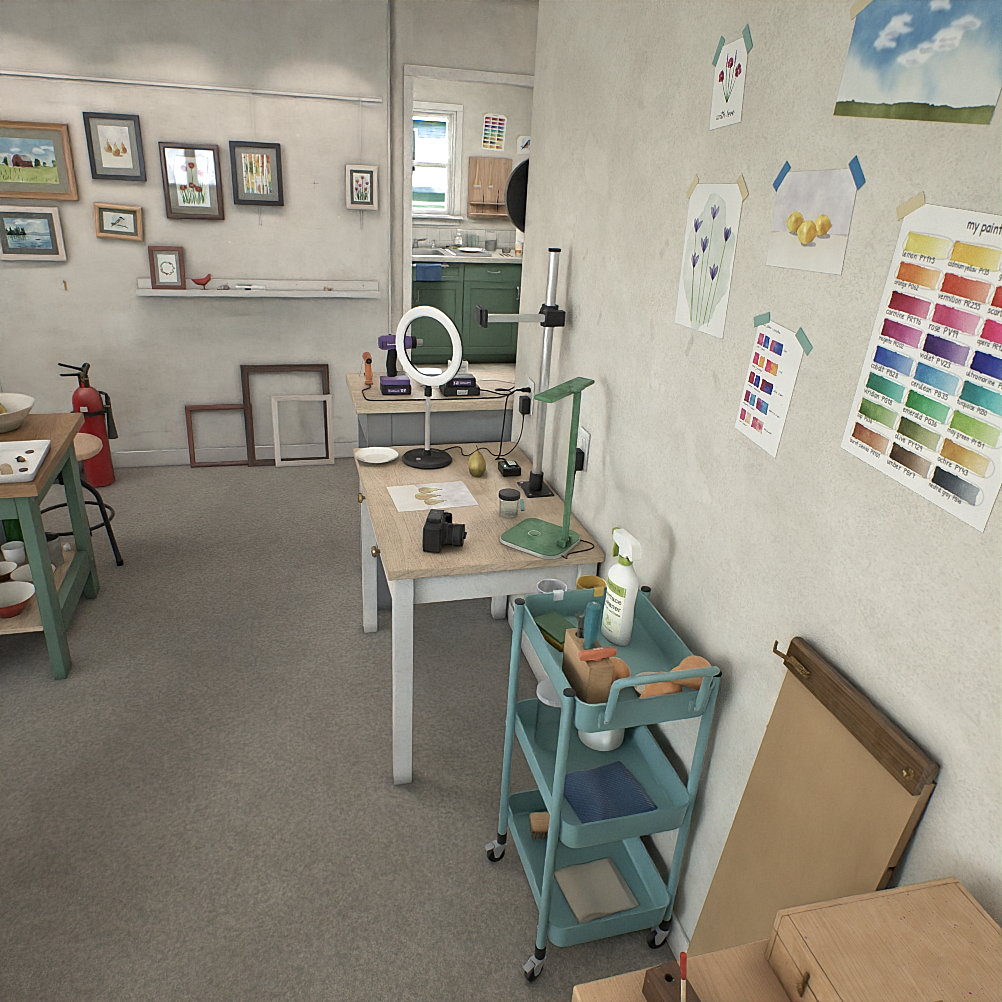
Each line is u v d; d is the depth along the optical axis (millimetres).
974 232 960
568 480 2057
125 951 1803
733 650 1551
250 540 3656
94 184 3773
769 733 1381
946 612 1038
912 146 1046
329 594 3263
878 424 1135
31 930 1837
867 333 1146
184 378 4253
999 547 954
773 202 1341
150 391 4234
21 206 3709
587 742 1897
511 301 6670
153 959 1790
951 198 991
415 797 2277
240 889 1968
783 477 1361
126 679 2688
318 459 4558
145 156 3782
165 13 3574
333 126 3945
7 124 3569
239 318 4202
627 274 1912
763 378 1398
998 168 925
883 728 1118
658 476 1818
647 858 1903
